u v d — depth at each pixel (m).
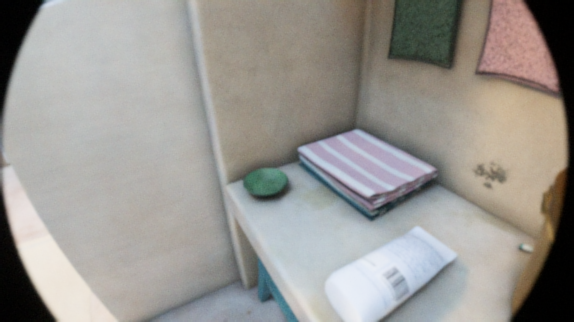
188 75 0.486
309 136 0.651
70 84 0.386
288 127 0.603
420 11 0.457
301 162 0.649
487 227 0.415
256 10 0.452
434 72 0.485
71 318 0.658
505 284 0.311
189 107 0.513
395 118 0.605
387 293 0.273
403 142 0.604
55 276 0.795
